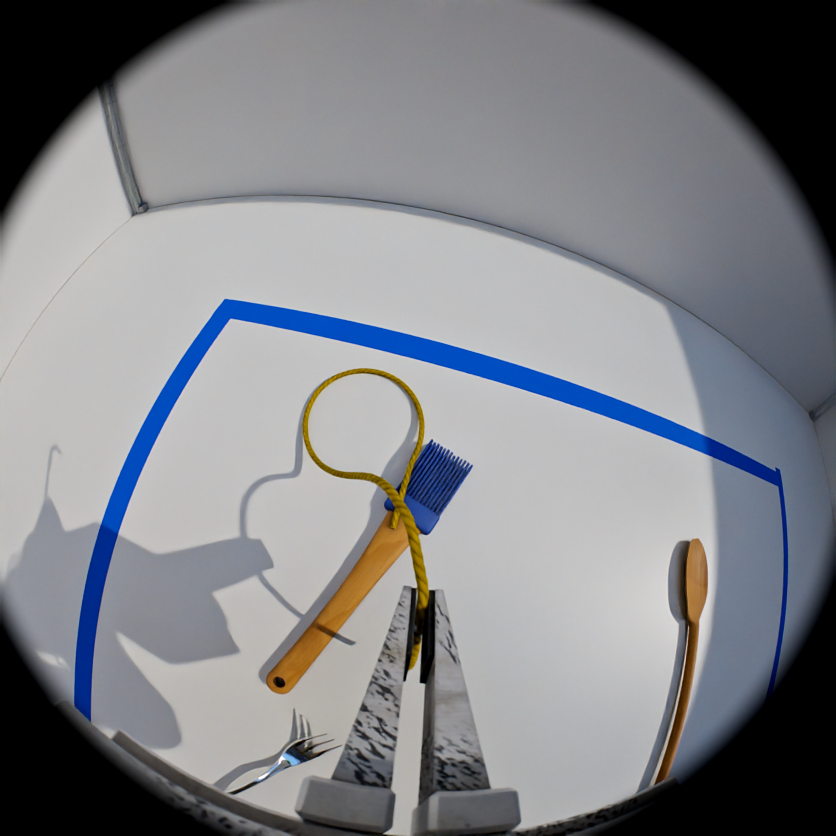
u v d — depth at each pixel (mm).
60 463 190
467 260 361
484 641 177
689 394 303
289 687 144
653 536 217
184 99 237
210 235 369
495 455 243
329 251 349
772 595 171
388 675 67
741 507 233
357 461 231
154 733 98
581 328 325
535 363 291
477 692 158
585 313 340
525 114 255
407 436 244
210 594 173
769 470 264
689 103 127
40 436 196
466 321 308
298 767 115
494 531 215
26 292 233
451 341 293
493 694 158
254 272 325
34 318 275
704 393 309
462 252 369
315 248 351
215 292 306
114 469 201
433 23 158
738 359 373
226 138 328
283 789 100
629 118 199
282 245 353
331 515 211
